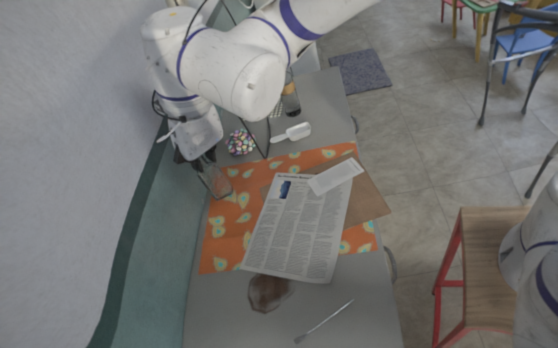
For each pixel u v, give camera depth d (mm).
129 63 597
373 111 2113
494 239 685
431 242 1415
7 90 348
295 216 723
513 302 575
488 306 586
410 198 1597
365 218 674
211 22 1148
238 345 564
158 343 512
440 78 2180
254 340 565
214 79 389
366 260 620
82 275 385
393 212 1568
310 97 1034
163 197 654
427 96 2083
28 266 328
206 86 401
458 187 1567
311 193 759
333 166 797
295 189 778
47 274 341
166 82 458
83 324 371
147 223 583
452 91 2059
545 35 1811
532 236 462
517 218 697
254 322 590
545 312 348
